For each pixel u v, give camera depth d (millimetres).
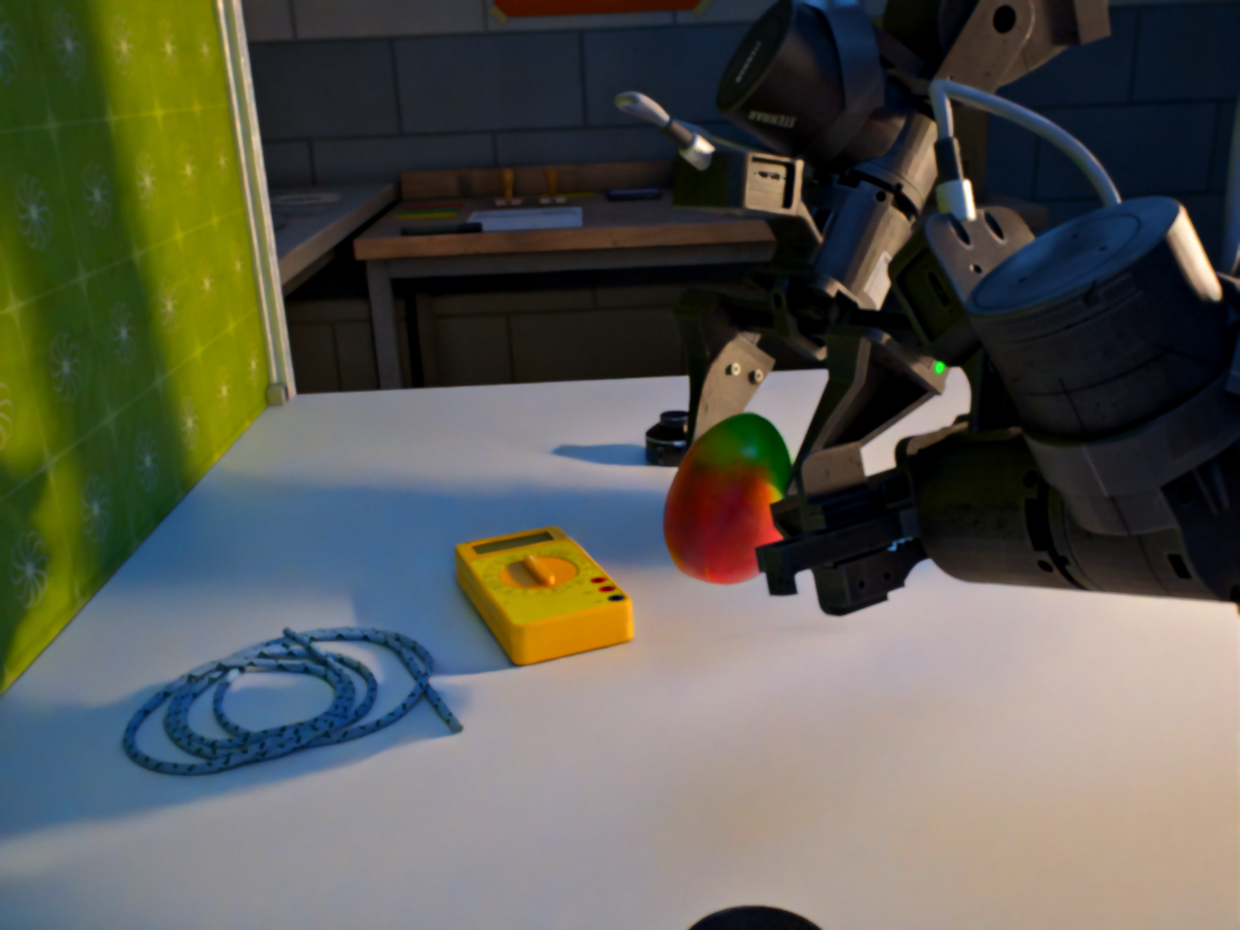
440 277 2640
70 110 722
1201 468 318
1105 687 571
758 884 446
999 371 335
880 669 596
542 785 512
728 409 606
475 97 2513
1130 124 2591
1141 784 496
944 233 386
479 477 899
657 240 2015
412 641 635
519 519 813
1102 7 553
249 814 501
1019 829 471
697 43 2495
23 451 643
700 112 2543
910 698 569
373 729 557
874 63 536
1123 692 566
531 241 2007
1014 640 620
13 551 627
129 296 800
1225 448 327
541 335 2695
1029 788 496
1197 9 2515
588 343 2706
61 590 679
